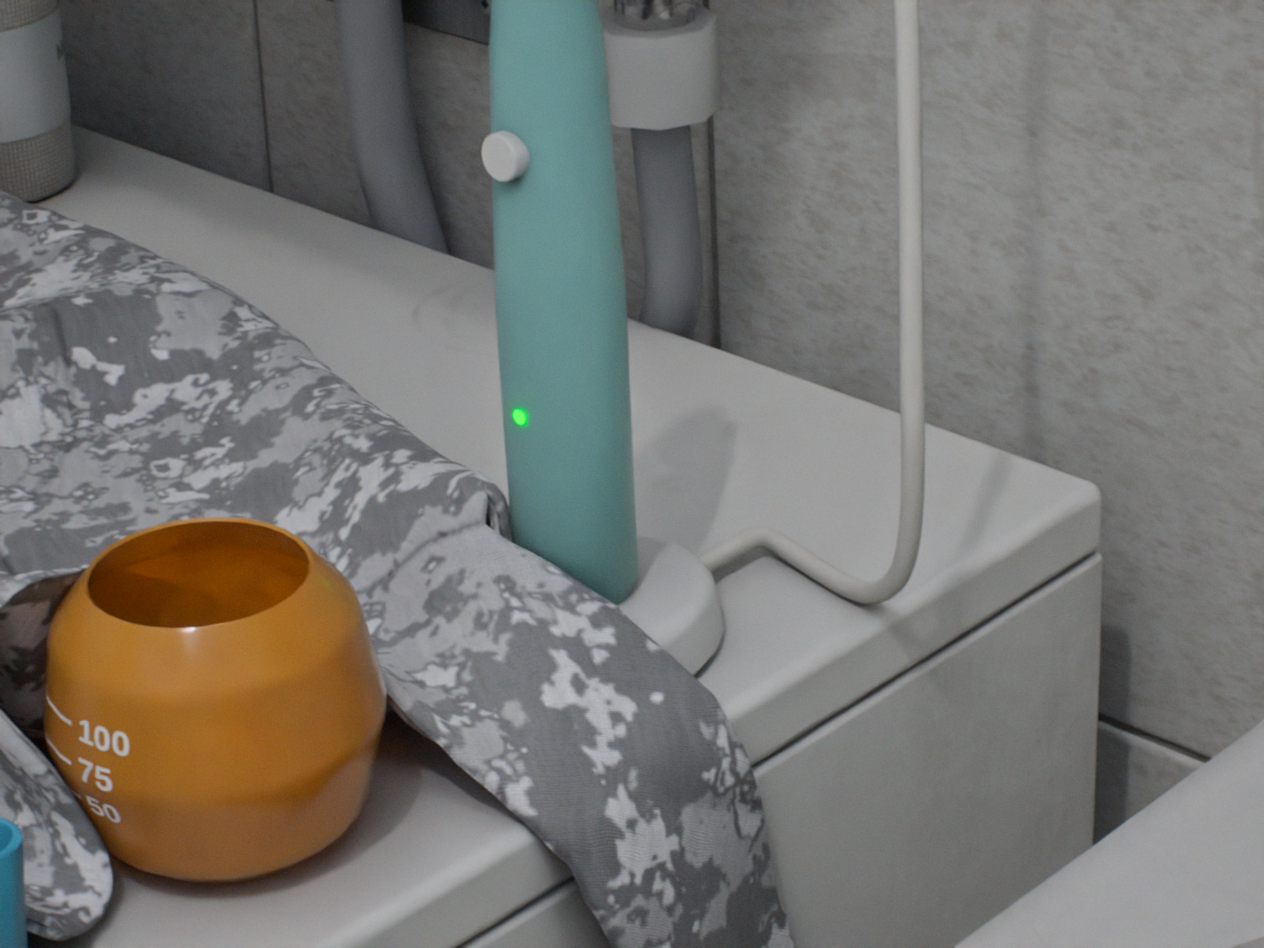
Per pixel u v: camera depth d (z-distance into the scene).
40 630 0.657
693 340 0.948
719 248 0.926
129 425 0.828
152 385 0.843
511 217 0.674
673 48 0.840
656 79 0.842
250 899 0.650
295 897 0.651
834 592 0.755
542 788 0.673
